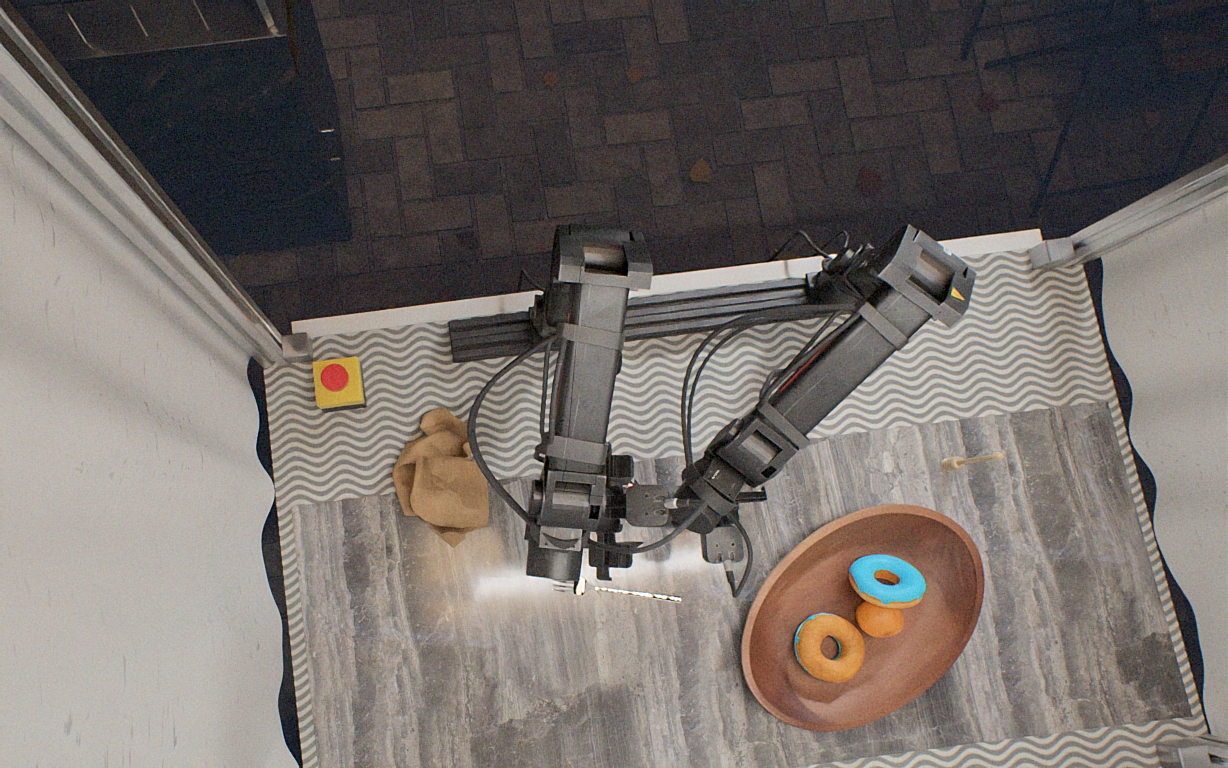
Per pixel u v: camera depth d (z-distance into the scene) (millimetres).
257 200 1800
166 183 1673
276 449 1123
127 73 1309
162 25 1255
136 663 611
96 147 541
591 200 2128
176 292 852
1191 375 1047
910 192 2134
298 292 2089
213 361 943
